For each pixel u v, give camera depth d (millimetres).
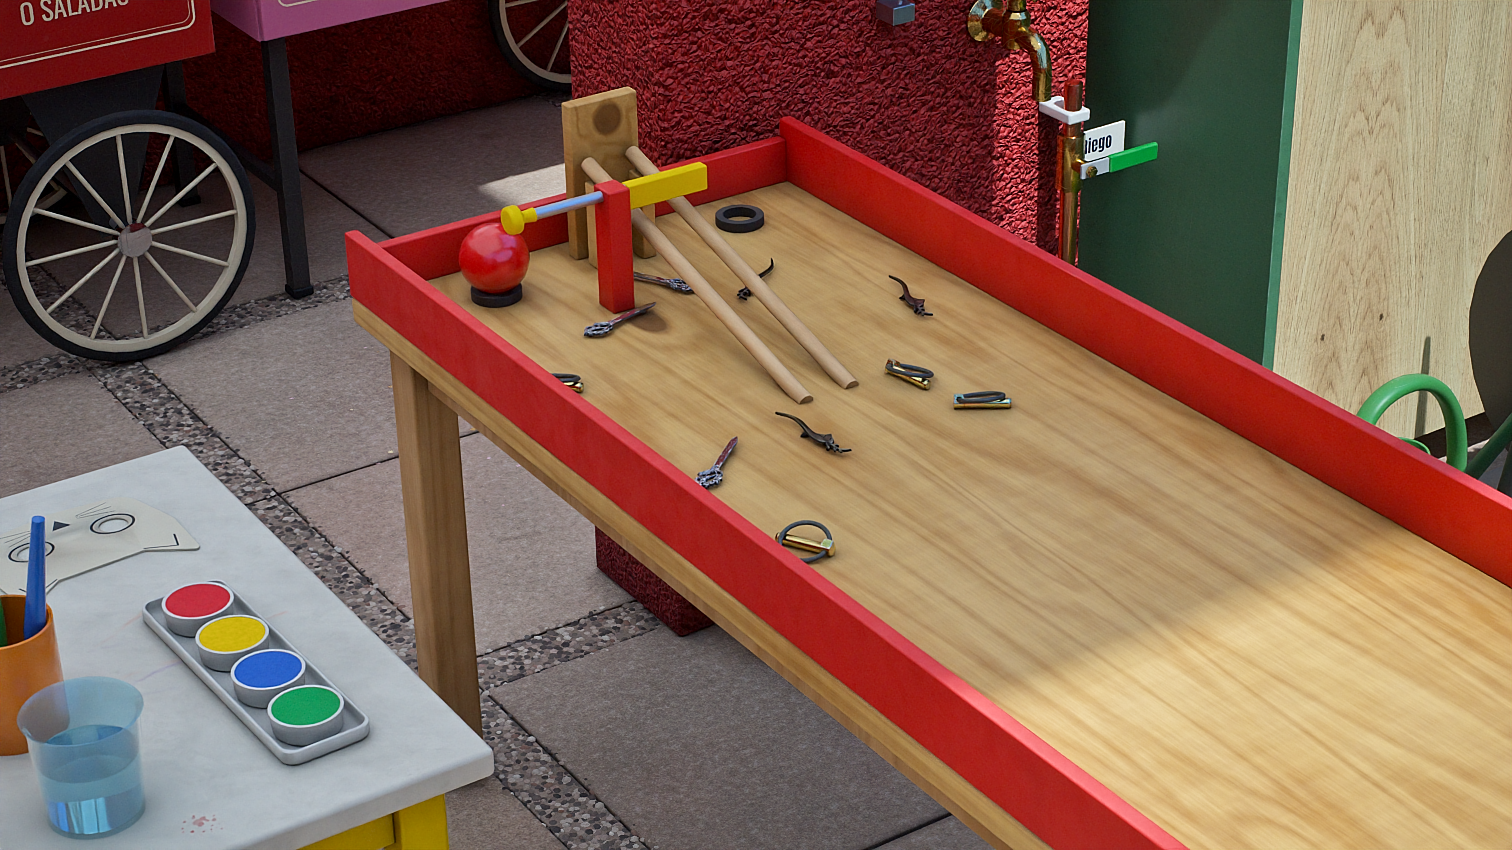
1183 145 3217
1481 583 2185
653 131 2917
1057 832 1870
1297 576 2199
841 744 3006
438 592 2826
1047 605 2167
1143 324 2488
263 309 4043
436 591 2824
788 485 2349
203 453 3643
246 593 2244
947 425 2443
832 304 2673
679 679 3128
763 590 2138
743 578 2161
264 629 2151
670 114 2898
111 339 3957
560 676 3139
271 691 2076
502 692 3111
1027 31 3026
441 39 4659
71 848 1936
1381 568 2208
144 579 2267
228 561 2291
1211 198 3200
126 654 2164
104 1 3680
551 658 3176
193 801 1985
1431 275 3318
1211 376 2425
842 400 2490
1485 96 3243
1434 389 3138
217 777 2011
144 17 3722
